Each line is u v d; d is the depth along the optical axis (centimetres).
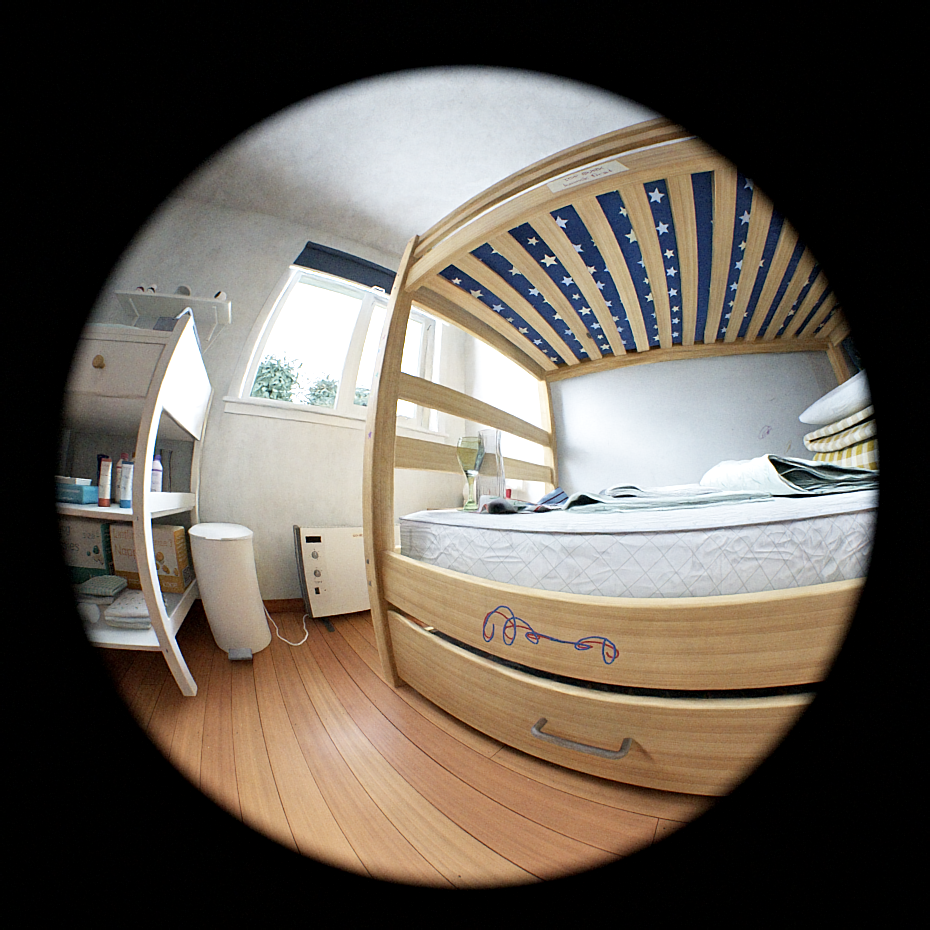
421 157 39.2
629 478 98.9
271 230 50.4
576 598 23.4
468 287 65.4
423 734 29.7
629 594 20.9
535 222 33.4
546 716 20.8
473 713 29.7
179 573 31.5
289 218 54.7
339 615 88.6
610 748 12.2
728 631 9.0
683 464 78.5
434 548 43.4
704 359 64.2
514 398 147.1
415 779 15.9
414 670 42.1
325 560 81.0
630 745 10.1
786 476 12.3
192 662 18.0
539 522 32.2
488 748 25.6
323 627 73.9
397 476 132.8
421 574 41.1
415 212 85.4
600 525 25.8
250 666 32.6
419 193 68.4
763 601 6.8
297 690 33.1
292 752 13.1
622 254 36.8
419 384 65.2
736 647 7.5
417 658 41.2
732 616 9.2
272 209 40.6
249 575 49.3
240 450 69.9
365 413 129.4
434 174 53.6
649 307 55.6
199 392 40.7
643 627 16.6
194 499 47.3
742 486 24.5
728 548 12.9
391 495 55.3
